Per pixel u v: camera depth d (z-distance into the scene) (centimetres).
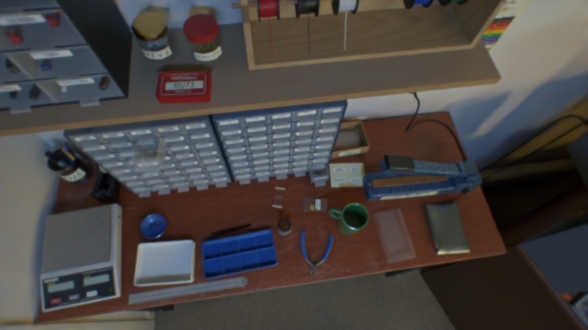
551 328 103.3
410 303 167.7
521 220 161.6
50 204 96.2
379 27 67.1
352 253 92.7
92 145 70.9
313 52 63.9
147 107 59.3
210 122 69.9
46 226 88.1
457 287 144.8
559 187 196.3
